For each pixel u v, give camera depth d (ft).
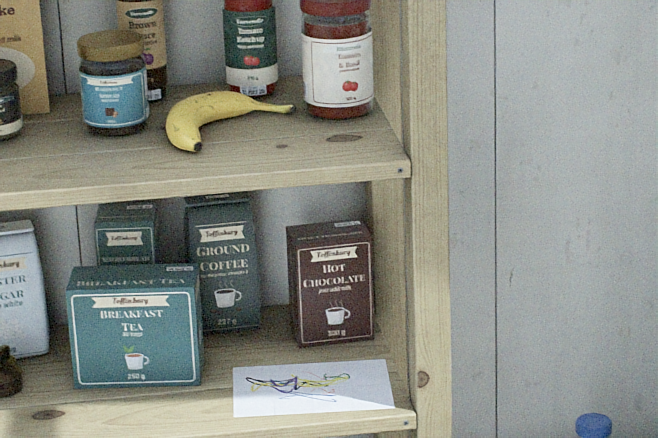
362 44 7.029
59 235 7.781
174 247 7.868
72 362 7.311
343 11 6.948
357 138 6.937
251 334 7.751
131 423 7.074
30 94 7.299
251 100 7.201
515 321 8.201
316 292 7.537
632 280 8.206
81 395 7.301
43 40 7.483
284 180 6.665
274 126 7.095
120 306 7.223
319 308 7.564
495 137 7.893
